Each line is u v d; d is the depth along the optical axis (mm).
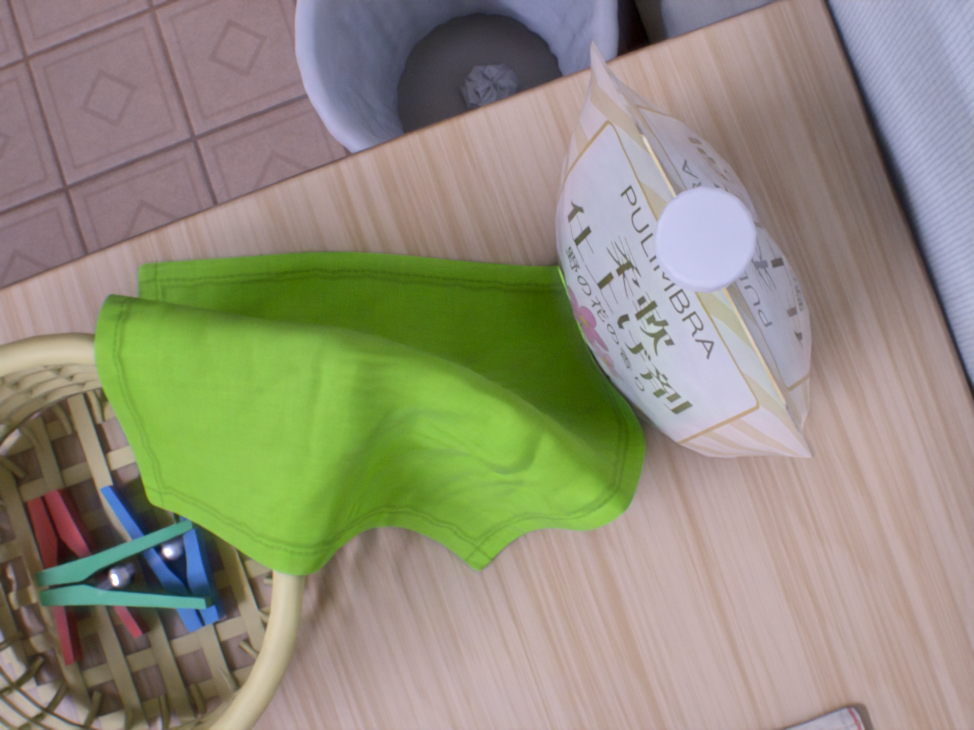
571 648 711
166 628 712
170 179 1572
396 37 1503
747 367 534
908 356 718
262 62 1579
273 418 620
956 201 641
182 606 683
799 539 714
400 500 686
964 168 612
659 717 709
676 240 496
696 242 496
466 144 724
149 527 715
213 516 651
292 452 619
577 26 1408
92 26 1582
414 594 713
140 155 1574
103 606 709
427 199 723
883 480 715
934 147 645
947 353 718
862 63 714
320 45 1305
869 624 711
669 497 715
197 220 723
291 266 720
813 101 725
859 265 721
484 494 687
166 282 720
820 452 716
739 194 620
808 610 712
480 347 717
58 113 1576
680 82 726
